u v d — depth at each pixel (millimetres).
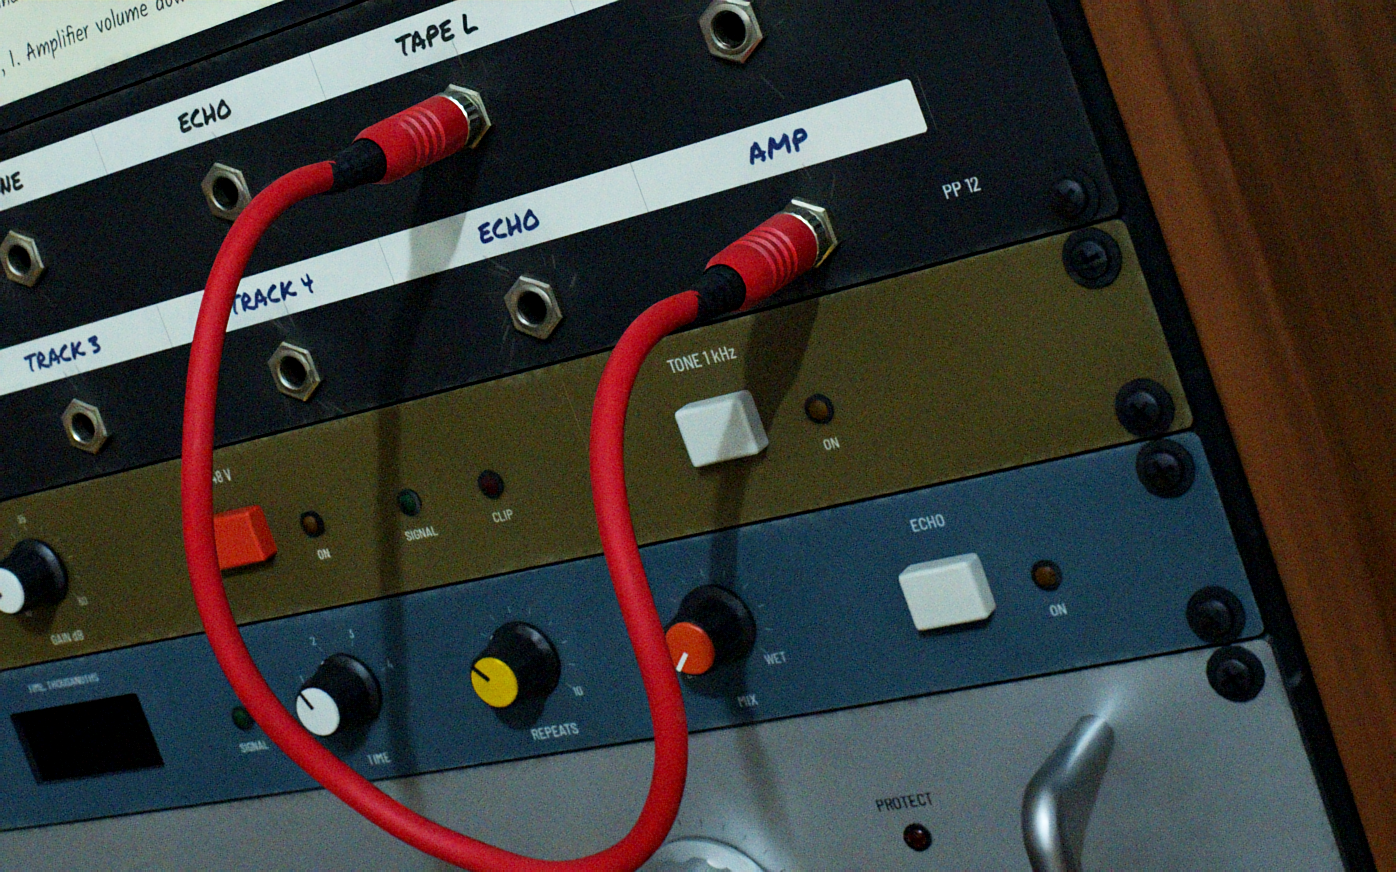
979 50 539
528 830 641
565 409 609
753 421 581
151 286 666
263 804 684
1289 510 511
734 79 570
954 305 554
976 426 557
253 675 519
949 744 575
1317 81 556
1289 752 534
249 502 664
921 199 553
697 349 588
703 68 573
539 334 606
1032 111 536
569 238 599
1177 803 550
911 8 545
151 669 694
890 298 561
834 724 590
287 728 519
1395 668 507
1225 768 542
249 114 639
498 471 623
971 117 543
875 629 579
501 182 606
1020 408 550
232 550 663
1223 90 512
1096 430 542
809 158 564
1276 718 534
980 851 577
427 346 626
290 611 665
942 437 561
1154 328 531
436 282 621
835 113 559
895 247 558
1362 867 534
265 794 686
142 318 670
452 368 624
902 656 577
